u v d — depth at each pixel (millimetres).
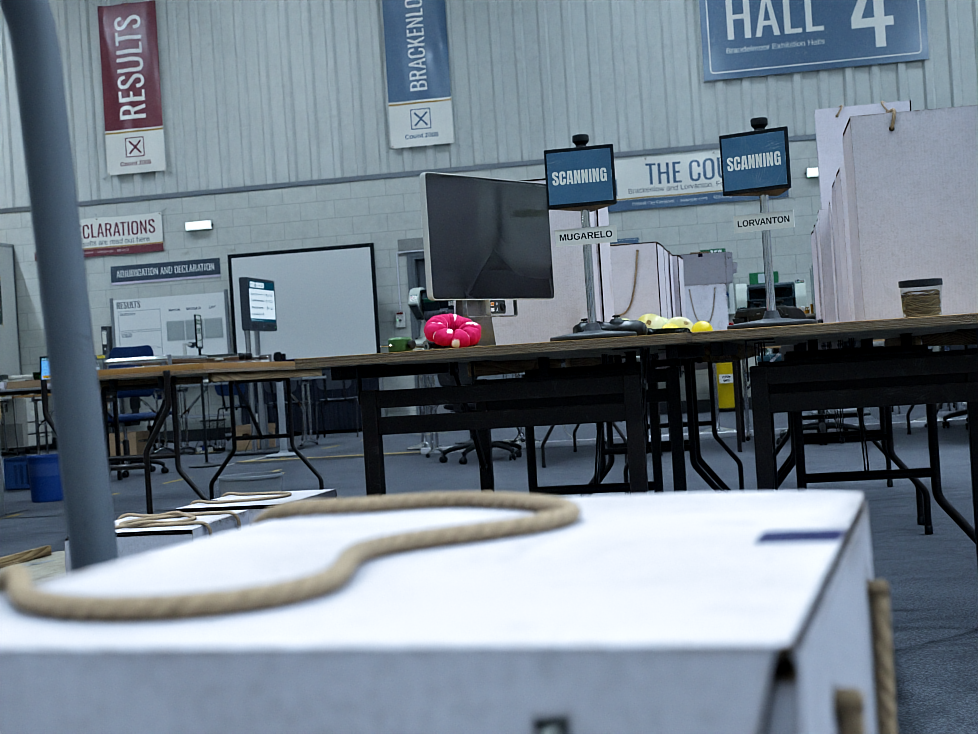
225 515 2967
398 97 18337
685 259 10440
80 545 839
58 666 352
